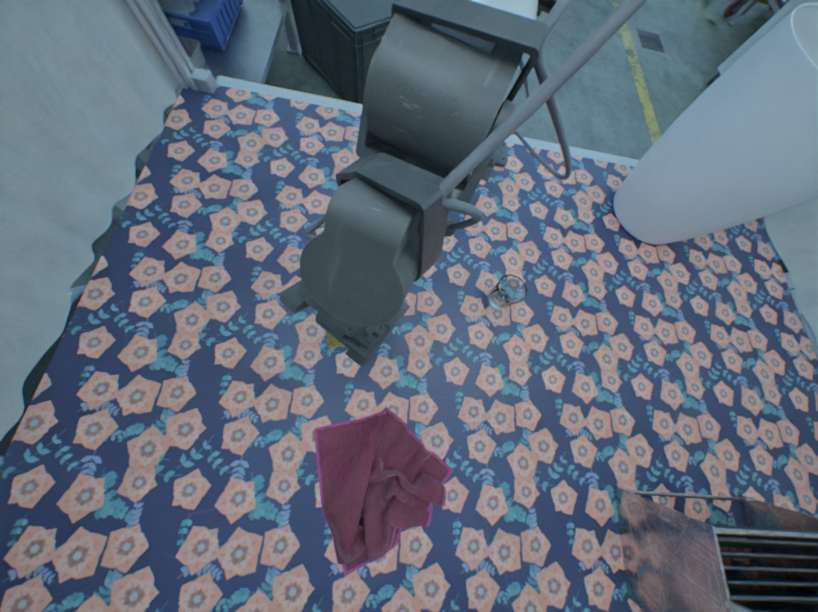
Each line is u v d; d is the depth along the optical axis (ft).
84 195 1.329
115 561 1.064
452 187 0.359
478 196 1.887
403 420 1.378
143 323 1.328
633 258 1.934
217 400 1.278
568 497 1.389
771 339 1.906
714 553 1.009
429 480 1.254
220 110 1.770
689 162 1.458
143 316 1.337
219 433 1.241
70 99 1.243
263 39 4.502
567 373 1.592
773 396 1.766
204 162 1.640
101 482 1.127
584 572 1.300
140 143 1.580
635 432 1.548
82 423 1.176
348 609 1.127
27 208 1.140
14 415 1.130
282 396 1.326
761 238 2.205
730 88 1.281
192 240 1.487
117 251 1.410
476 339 1.569
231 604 1.078
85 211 1.324
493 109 0.427
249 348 1.368
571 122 6.233
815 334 1.974
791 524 1.333
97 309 1.316
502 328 1.615
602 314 1.753
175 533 1.115
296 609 1.102
